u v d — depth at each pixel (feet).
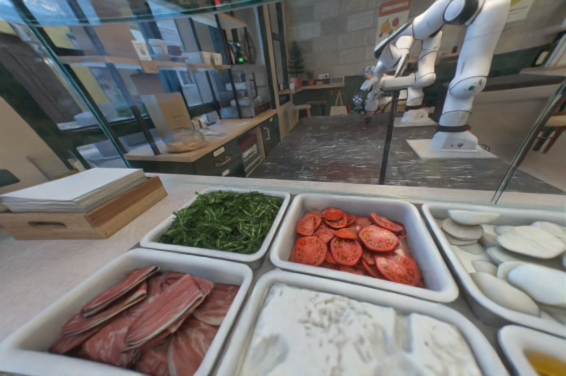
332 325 0.927
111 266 1.385
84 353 1.085
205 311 1.140
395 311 1.007
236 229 1.650
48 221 1.748
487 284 1.097
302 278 1.138
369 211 1.782
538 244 1.212
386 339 0.891
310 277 1.138
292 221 1.638
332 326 0.923
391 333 0.890
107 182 1.776
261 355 0.894
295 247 1.448
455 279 1.244
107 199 1.759
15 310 1.272
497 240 1.298
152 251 1.442
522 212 1.500
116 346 1.068
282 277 1.160
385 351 0.879
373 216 1.633
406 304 0.991
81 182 1.808
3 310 1.286
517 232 1.286
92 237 1.700
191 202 1.988
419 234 1.390
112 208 1.722
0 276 1.507
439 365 0.809
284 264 1.230
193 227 1.699
